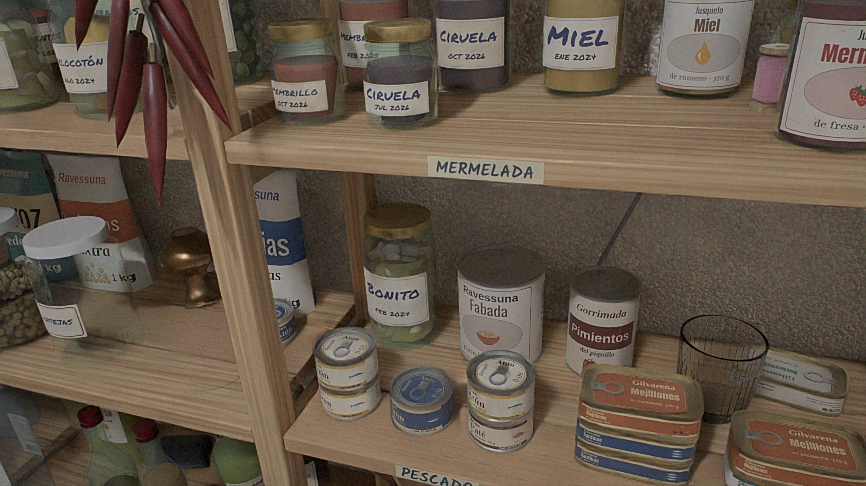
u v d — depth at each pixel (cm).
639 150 43.1
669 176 40.1
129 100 47.5
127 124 49.0
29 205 93.4
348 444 63.1
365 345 66.2
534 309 70.0
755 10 61.2
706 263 73.9
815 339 73.6
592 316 66.5
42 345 82.2
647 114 51.4
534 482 57.5
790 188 38.1
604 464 57.7
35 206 93.4
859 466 51.2
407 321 74.5
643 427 54.4
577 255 79.0
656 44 65.4
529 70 70.9
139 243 92.8
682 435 53.7
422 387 65.2
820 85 38.9
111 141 54.5
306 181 87.6
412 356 76.0
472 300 69.7
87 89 57.5
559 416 65.3
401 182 82.7
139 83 47.0
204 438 109.7
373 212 74.4
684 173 39.7
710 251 73.1
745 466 53.1
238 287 56.9
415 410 62.3
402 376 67.2
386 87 48.3
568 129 48.5
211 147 50.9
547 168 42.6
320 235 91.0
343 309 86.6
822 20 37.8
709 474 57.4
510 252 74.9
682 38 52.6
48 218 94.6
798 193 38.0
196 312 87.8
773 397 65.4
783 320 73.9
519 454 60.7
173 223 99.6
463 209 81.4
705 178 39.4
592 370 59.8
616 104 54.8
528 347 71.7
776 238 70.0
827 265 69.5
